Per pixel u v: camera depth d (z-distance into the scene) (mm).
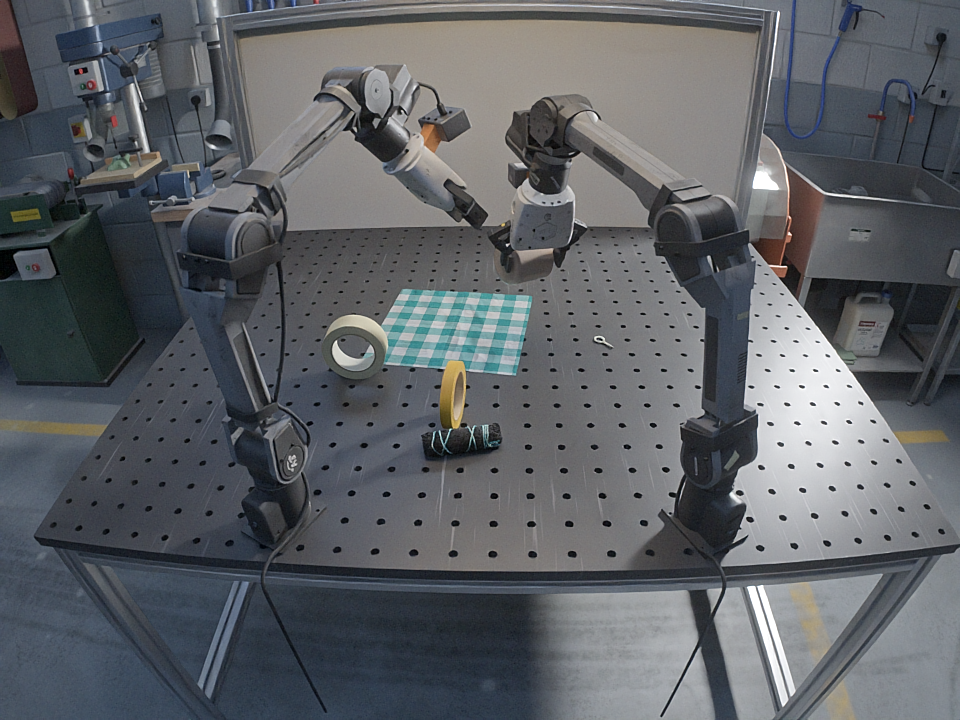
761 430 940
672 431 947
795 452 893
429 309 1284
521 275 1017
